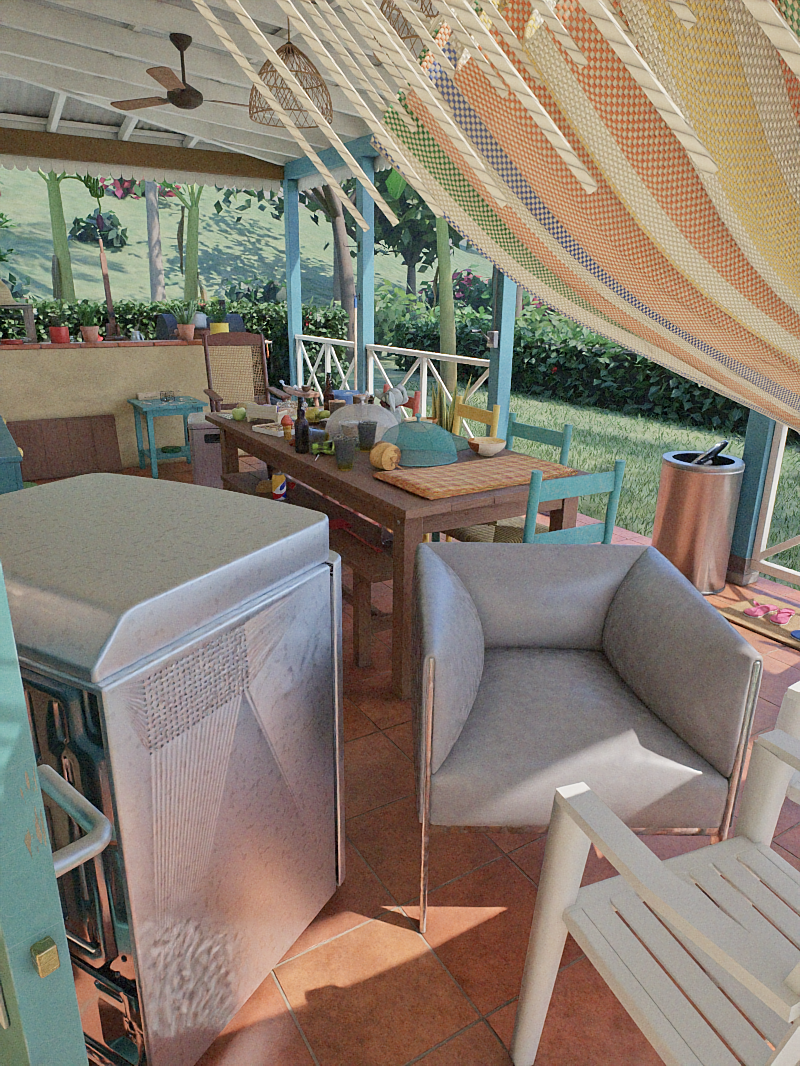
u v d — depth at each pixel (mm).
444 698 1489
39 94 6004
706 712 1539
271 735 1385
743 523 3641
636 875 988
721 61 173
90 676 1007
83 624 1050
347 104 5422
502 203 194
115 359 5705
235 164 7263
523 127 226
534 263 313
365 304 6562
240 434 3527
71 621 1061
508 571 1995
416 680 1599
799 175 208
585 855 1192
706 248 236
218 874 1310
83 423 5672
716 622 1598
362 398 3336
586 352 9622
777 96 189
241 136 6800
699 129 181
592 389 9847
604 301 313
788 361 311
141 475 5722
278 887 1500
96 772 1083
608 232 256
